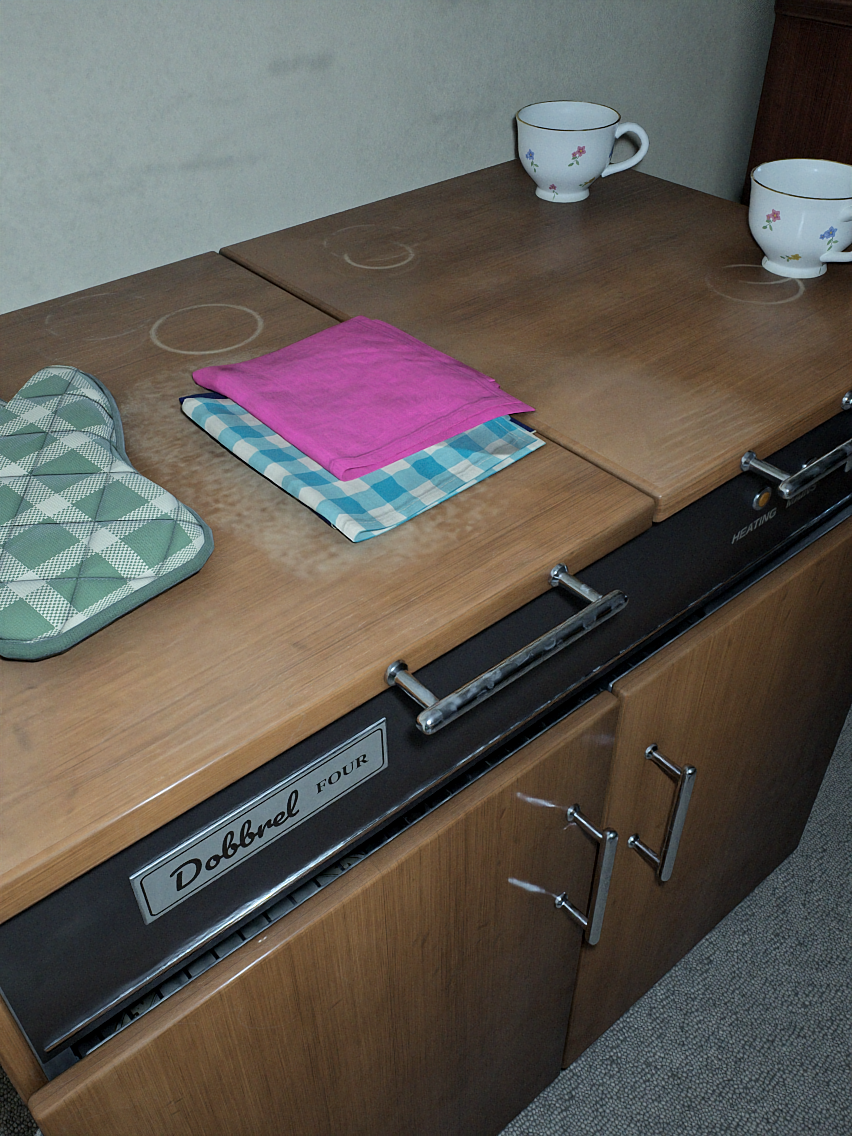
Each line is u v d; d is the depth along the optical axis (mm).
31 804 356
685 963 1055
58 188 709
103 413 516
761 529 643
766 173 697
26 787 362
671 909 864
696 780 741
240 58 749
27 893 339
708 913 953
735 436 537
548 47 938
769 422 547
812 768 945
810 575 688
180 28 710
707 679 656
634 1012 1015
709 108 1136
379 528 468
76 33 667
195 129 753
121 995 435
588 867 681
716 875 906
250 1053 497
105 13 673
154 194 757
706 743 716
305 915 479
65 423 497
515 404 557
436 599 438
